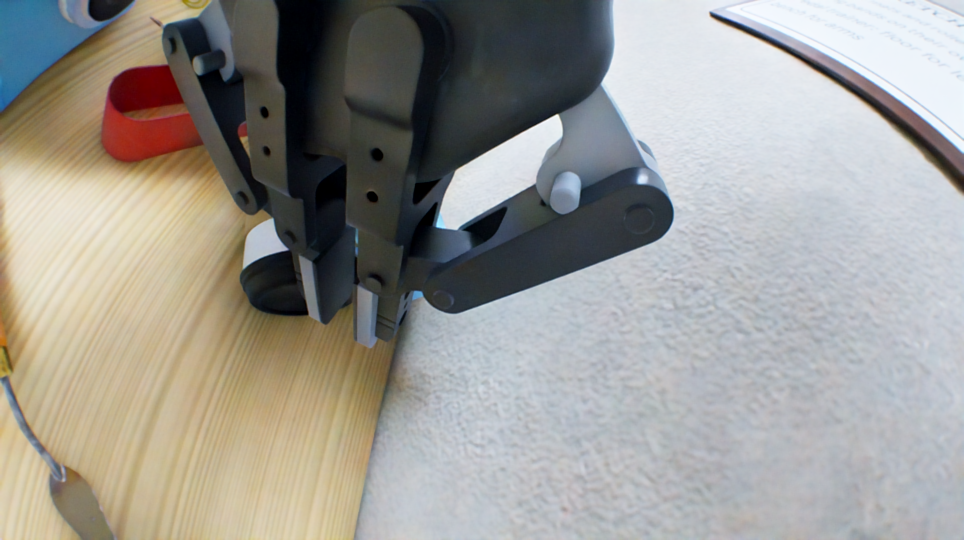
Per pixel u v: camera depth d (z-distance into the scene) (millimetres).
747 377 115
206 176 144
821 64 167
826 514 65
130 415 85
